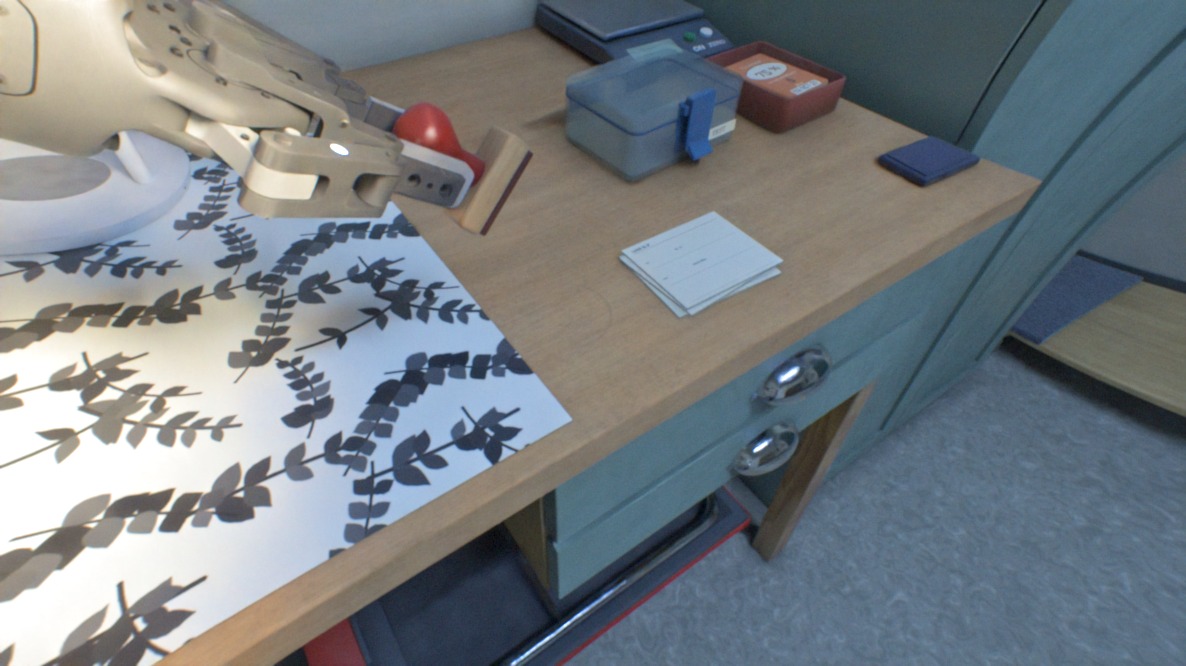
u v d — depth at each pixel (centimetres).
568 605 103.6
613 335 45.4
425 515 35.2
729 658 109.2
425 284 49.0
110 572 33.1
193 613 31.5
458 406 40.5
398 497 35.8
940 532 126.4
